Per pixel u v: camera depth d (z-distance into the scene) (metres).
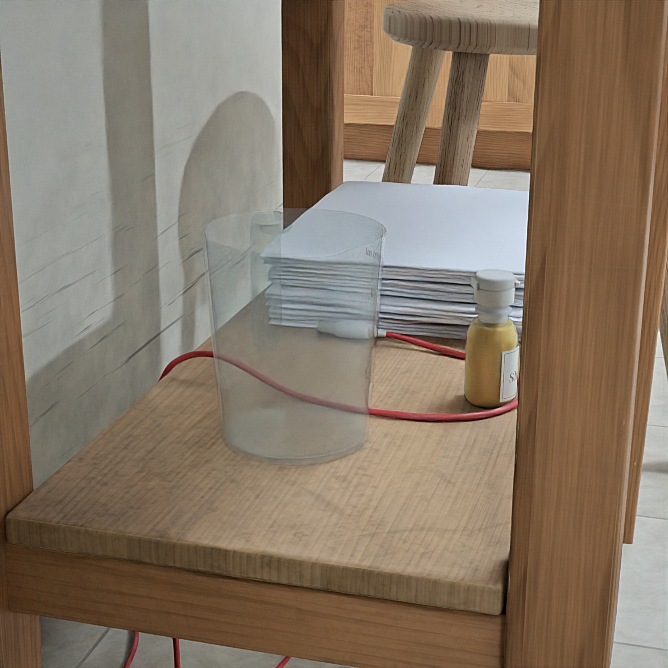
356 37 2.696
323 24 1.097
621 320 0.501
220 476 0.662
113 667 0.985
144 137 1.180
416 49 1.366
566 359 0.512
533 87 2.630
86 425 1.119
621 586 1.105
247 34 1.420
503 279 0.726
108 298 1.138
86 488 0.648
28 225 0.988
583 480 0.526
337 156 1.153
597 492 0.526
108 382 1.154
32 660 0.674
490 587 0.562
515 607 0.552
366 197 1.043
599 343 0.507
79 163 1.060
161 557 0.603
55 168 1.021
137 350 1.210
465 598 0.566
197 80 1.292
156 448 0.695
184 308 1.315
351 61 2.715
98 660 0.994
